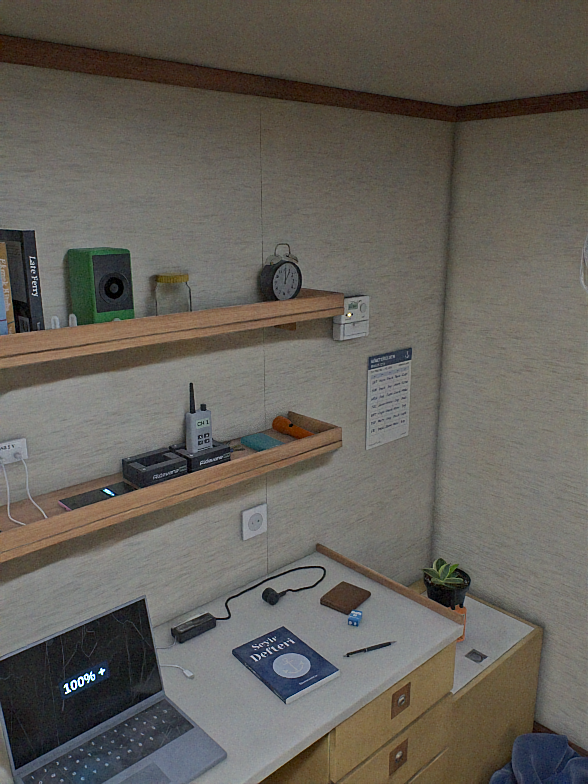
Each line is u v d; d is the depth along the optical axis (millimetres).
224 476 1483
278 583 1875
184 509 1679
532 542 2181
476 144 2071
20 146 1254
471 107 2054
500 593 2310
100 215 1384
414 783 1695
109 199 1391
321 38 1230
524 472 2156
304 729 1352
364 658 1563
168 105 1440
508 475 2202
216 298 1622
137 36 1211
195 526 1713
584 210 1868
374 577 1880
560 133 1878
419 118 1993
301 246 1775
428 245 2139
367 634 1651
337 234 1856
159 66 1403
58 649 1285
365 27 1155
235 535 1813
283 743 1317
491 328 2149
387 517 2272
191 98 1474
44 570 1452
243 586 1861
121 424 1512
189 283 1562
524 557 2214
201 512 1718
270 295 1591
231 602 1786
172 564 1687
